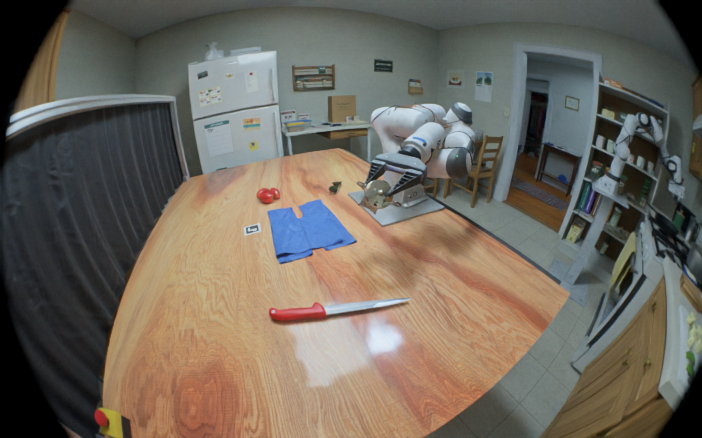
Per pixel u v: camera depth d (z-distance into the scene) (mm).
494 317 462
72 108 174
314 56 2240
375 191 535
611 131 1170
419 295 544
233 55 1426
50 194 151
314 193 1080
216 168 1691
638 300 448
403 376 362
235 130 1634
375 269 632
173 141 1209
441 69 2985
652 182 823
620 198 912
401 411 299
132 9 511
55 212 174
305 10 1874
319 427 271
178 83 1640
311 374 365
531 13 1235
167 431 174
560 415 479
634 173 1033
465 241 737
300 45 2098
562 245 1769
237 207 966
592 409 287
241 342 409
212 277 576
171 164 1157
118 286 435
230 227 817
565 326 1071
